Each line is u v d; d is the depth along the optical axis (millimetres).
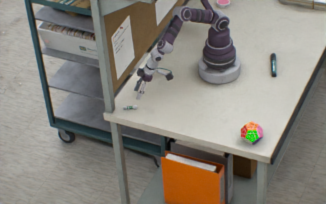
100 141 4249
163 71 3305
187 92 3192
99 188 3986
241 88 3192
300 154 4087
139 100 3172
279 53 3352
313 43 3392
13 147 4253
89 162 4132
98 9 2809
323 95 4429
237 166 3686
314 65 3277
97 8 2806
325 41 3398
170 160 3421
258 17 3562
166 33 2953
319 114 4311
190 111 3103
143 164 4098
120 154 3260
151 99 3172
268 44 3405
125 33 3084
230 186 3552
